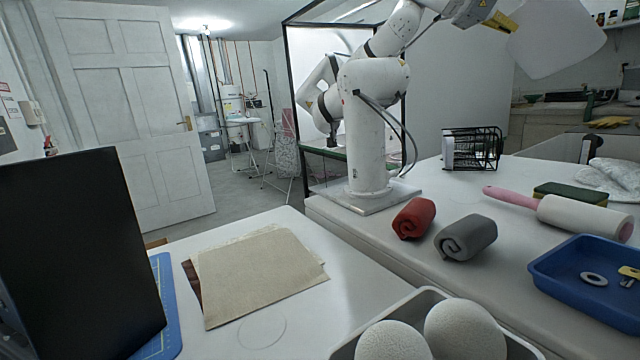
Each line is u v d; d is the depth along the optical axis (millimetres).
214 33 5265
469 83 1699
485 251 431
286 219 613
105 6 2269
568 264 381
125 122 2495
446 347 233
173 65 2589
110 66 2356
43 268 241
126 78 2428
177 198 2845
